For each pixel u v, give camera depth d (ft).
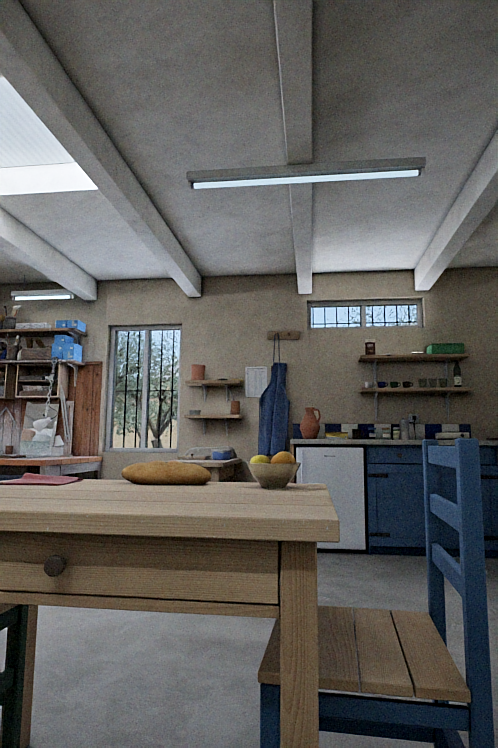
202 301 15.957
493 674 6.051
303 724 2.483
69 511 2.701
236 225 12.238
